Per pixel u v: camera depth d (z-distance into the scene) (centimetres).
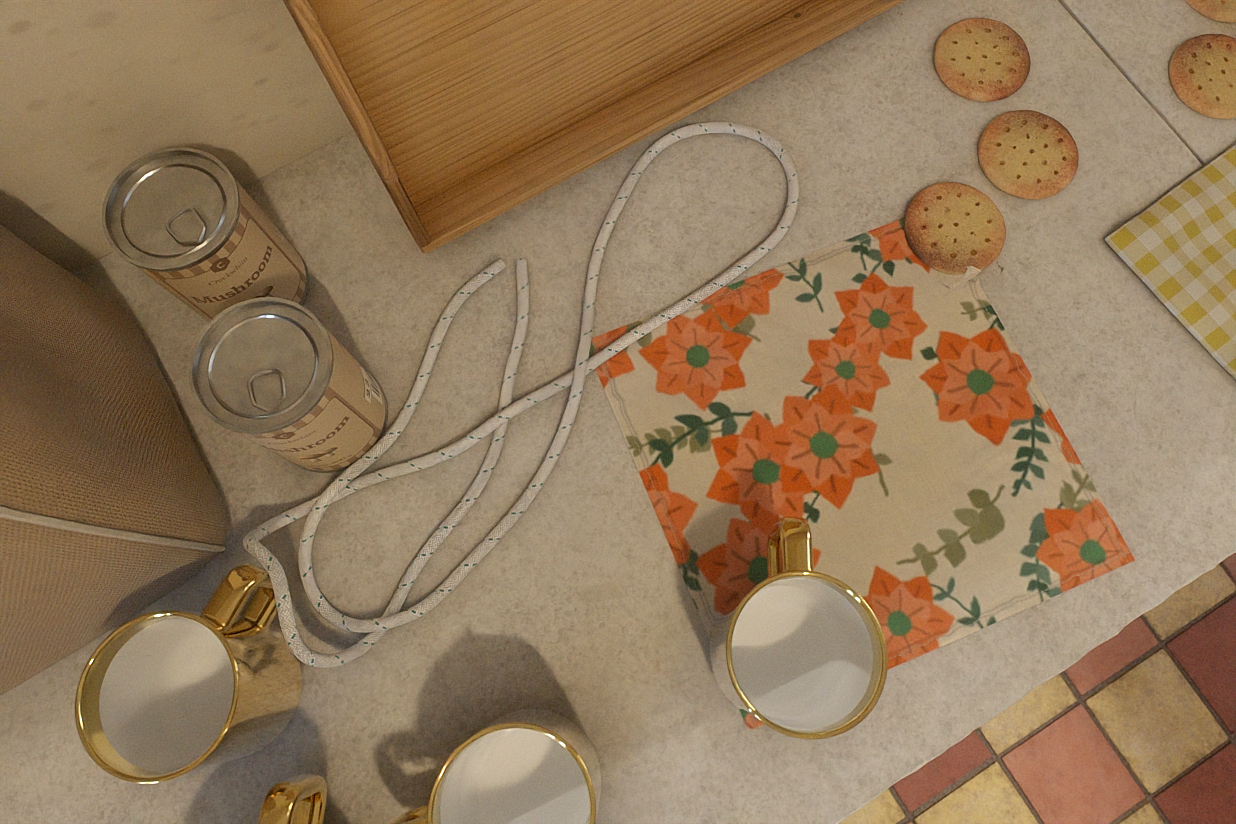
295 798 42.4
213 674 50.4
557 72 56.0
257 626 48.4
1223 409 55.4
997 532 53.2
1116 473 54.3
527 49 53.5
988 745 122.8
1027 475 54.2
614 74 58.6
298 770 49.6
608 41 56.3
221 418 44.3
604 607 52.1
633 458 54.5
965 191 58.8
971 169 60.1
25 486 35.5
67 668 51.2
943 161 60.3
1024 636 51.7
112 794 49.3
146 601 49.9
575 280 57.8
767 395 55.6
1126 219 59.0
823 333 56.7
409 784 49.5
